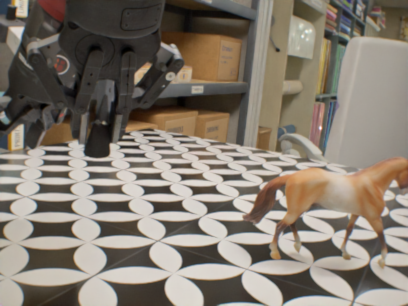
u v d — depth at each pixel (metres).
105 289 0.488
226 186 0.936
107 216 0.704
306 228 0.735
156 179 0.938
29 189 0.793
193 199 0.831
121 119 0.412
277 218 0.771
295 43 3.451
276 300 0.500
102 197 0.791
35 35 0.459
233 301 0.490
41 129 0.613
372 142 2.060
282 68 3.166
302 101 4.132
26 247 0.567
